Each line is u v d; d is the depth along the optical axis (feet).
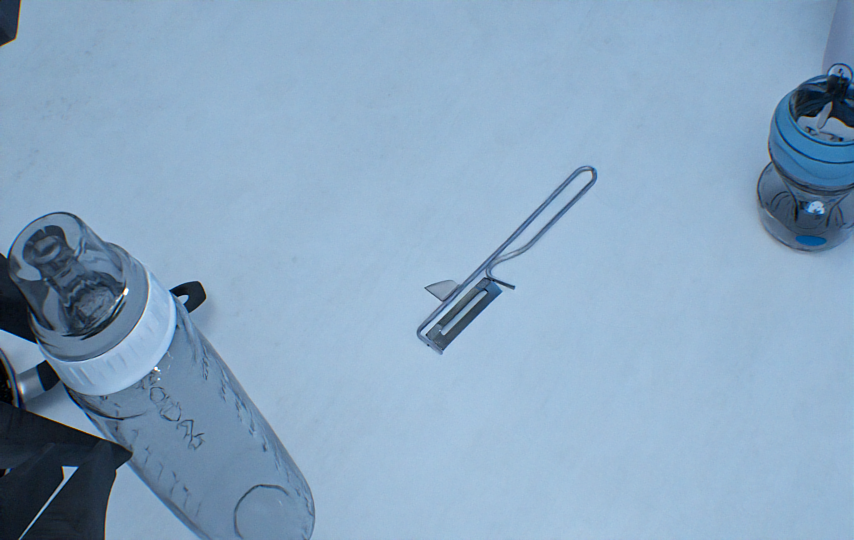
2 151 2.776
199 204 2.553
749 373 2.078
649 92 2.566
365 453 2.096
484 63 2.704
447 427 2.105
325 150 2.599
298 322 2.306
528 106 2.593
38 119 2.830
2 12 0.746
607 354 2.151
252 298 2.362
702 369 2.099
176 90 2.812
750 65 2.577
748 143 2.429
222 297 2.375
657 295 2.218
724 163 2.403
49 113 2.838
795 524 1.881
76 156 2.719
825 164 1.985
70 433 1.151
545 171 2.462
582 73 2.636
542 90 2.619
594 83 2.609
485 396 2.134
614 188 2.404
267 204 2.521
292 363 2.245
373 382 2.190
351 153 2.581
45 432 1.120
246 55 2.855
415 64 2.738
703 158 2.420
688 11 2.721
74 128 2.785
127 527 2.067
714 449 1.994
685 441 2.013
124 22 3.027
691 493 1.949
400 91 2.685
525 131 2.545
